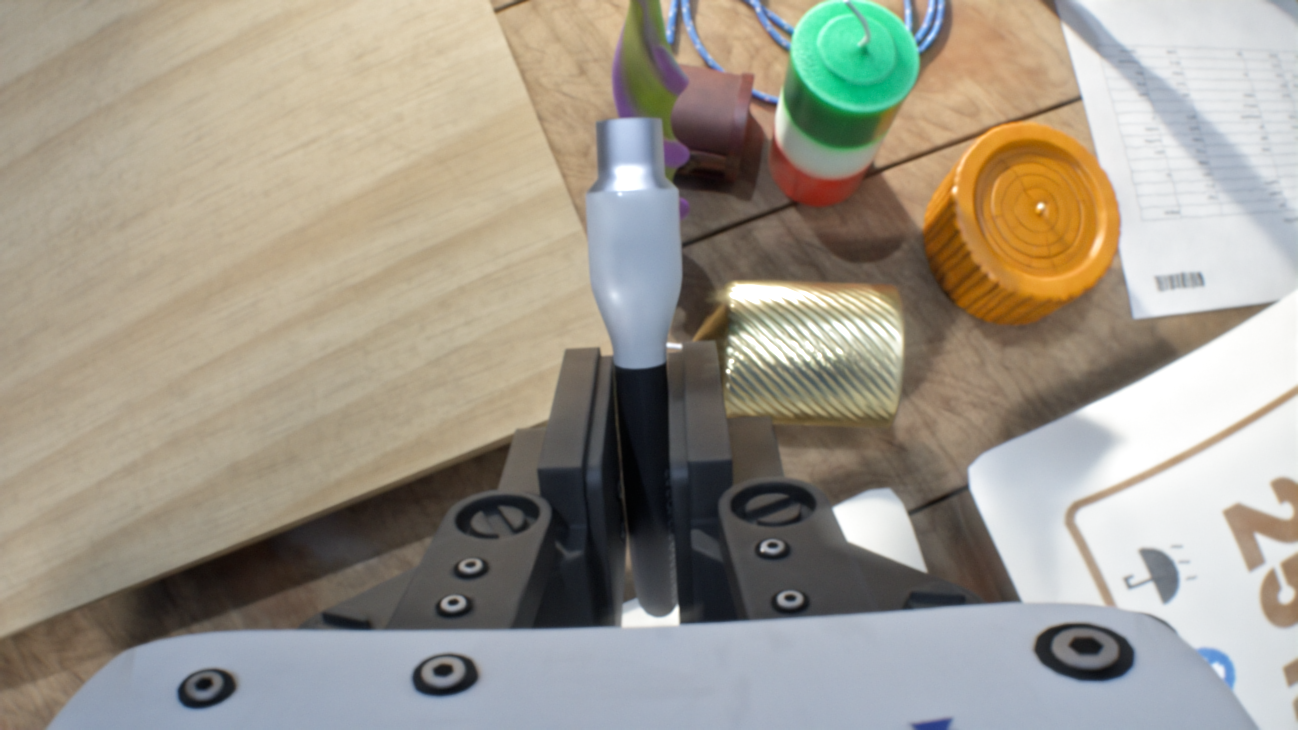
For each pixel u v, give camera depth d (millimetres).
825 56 388
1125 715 58
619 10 542
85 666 496
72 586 423
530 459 130
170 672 71
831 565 93
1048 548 422
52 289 447
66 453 433
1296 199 508
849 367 437
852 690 64
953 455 495
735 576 94
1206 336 498
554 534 108
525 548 100
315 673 70
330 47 460
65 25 474
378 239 442
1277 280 500
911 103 526
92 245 450
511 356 431
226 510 425
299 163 450
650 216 132
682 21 540
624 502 149
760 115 529
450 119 450
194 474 429
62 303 446
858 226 516
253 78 459
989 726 59
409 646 74
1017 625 71
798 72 393
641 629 76
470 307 435
